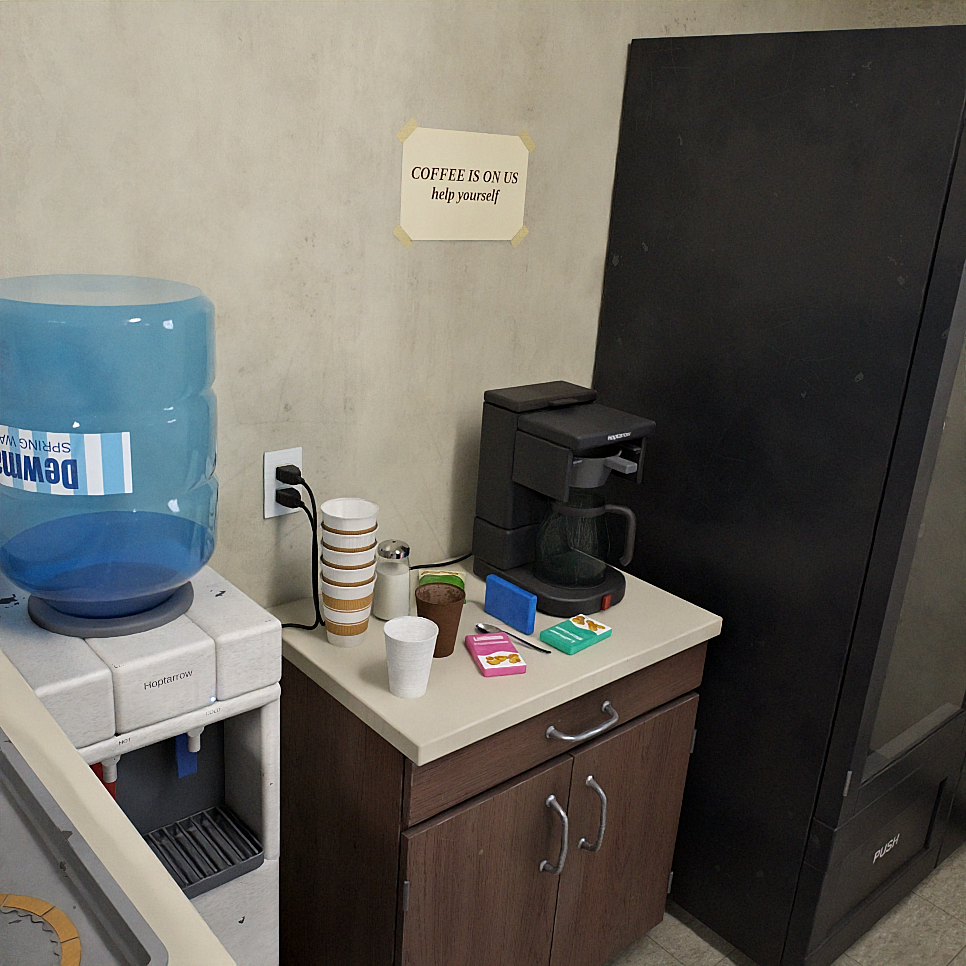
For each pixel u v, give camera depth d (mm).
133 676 1110
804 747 1778
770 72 1612
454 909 1491
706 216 1752
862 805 1810
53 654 1111
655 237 1846
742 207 1694
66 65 1212
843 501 1639
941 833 2208
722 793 1944
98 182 1277
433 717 1367
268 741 1276
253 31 1354
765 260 1676
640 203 1859
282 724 1613
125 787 1284
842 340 1593
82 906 628
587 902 1751
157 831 1333
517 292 1828
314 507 1531
